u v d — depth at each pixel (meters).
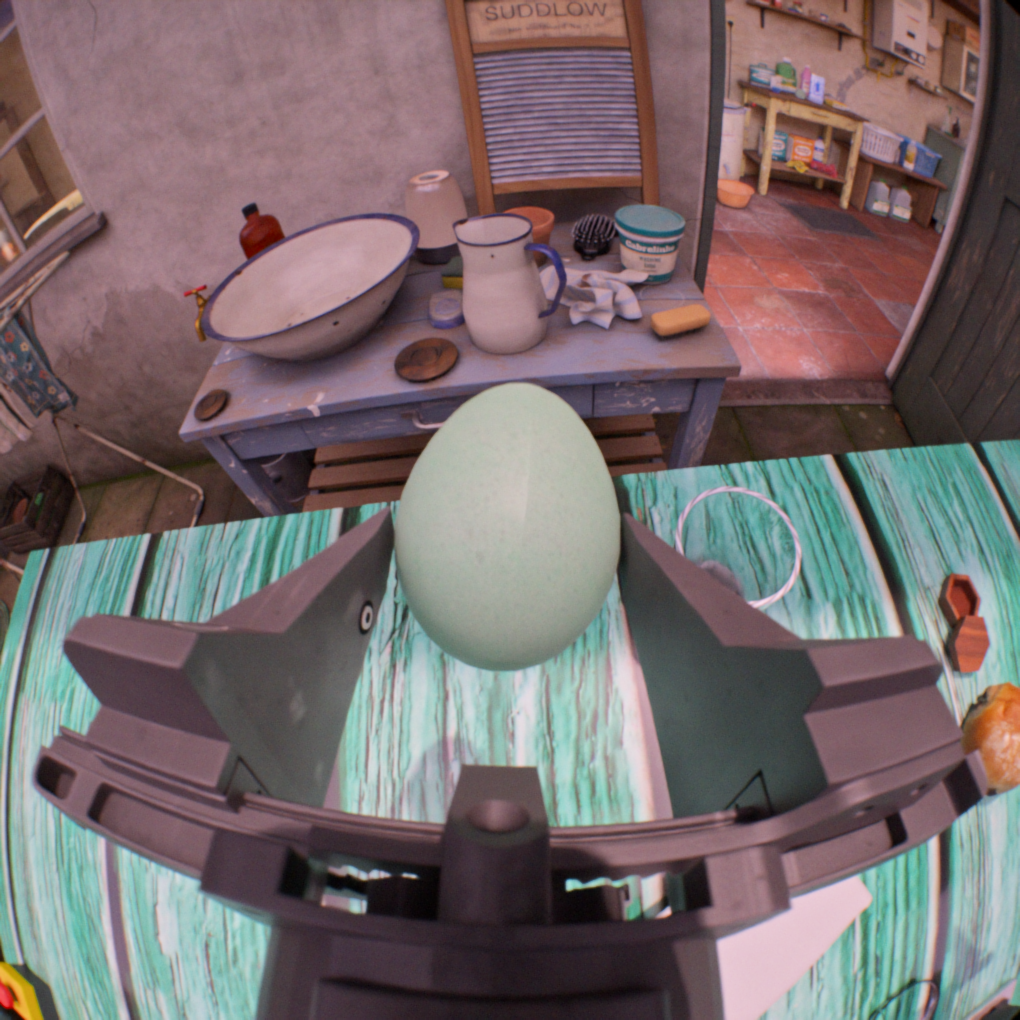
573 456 0.111
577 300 0.721
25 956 0.150
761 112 2.120
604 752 0.305
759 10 1.433
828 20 1.305
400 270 0.657
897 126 1.829
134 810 0.053
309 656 0.083
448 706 0.336
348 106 0.672
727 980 0.165
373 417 0.731
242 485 0.860
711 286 1.749
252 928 0.241
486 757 0.313
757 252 1.899
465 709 0.334
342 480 1.150
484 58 0.577
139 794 0.053
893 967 0.148
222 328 0.680
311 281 0.827
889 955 0.157
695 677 0.082
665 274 0.720
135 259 0.863
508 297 0.596
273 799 0.058
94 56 0.368
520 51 0.565
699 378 0.670
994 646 0.271
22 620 0.420
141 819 0.052
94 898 0.234
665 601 0.095
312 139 0.722
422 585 0.108
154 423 1.372
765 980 0.159
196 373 1.219
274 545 0.431
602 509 0.112
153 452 1.495
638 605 0.110
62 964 0.168
